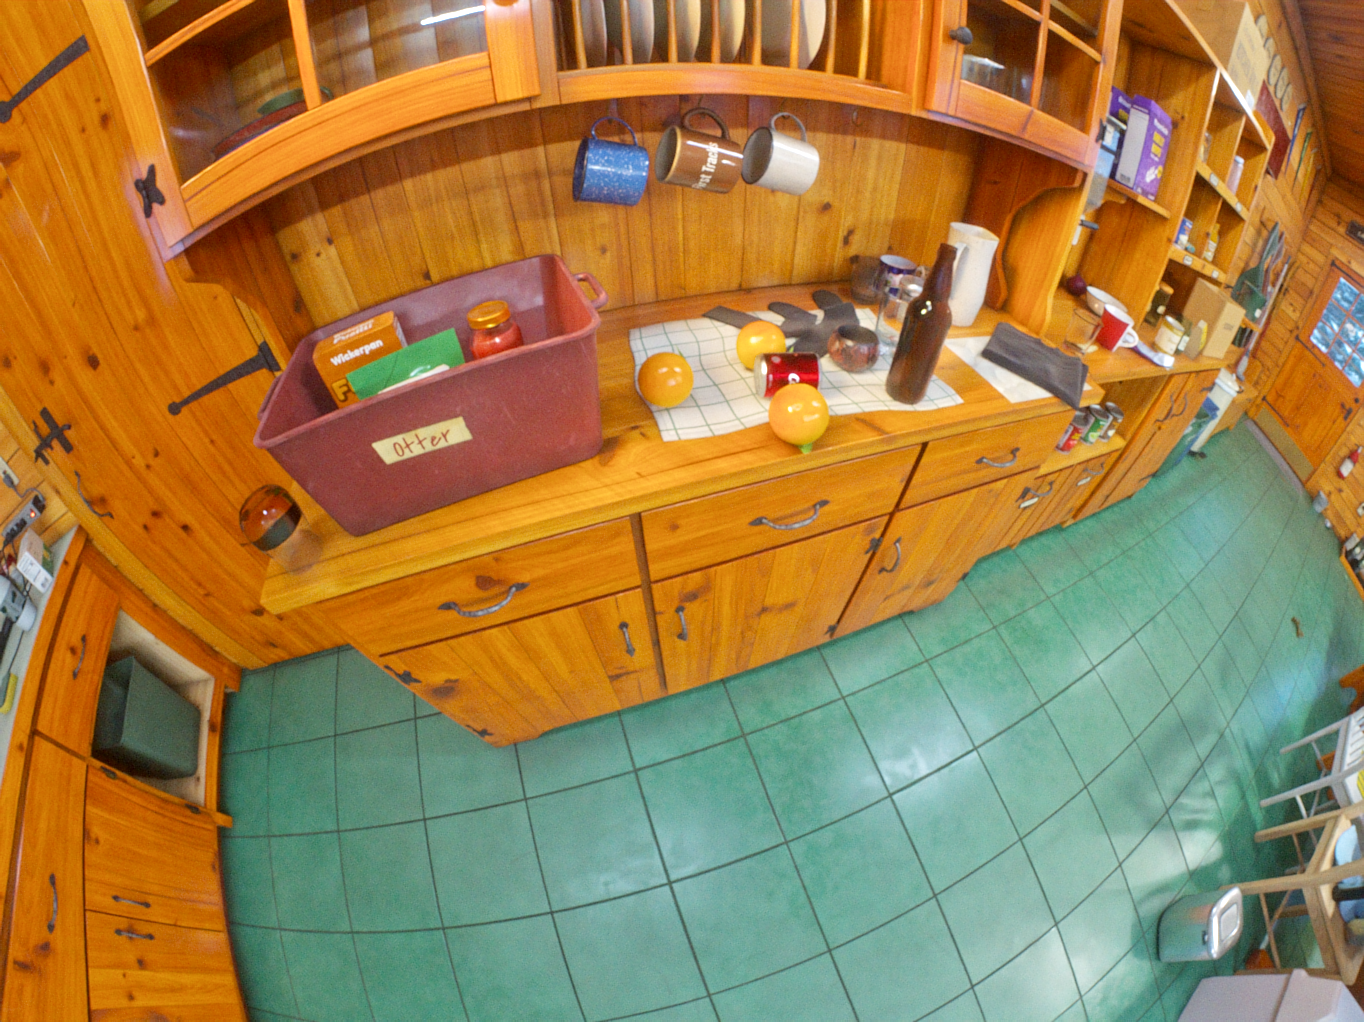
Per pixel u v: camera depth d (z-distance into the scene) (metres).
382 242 0.624
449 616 0.657
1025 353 0.779
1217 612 1.309
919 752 1.171
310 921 0.840
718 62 0.407
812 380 0.634
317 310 0.659
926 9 0.307
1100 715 1.157
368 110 0.285
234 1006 0.491
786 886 0.985
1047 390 0.710
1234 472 1.892
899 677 1.315
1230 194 0.543
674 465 0.597
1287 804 0.663
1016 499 0.998
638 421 0.654
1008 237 0.826
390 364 0.460
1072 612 1.400
